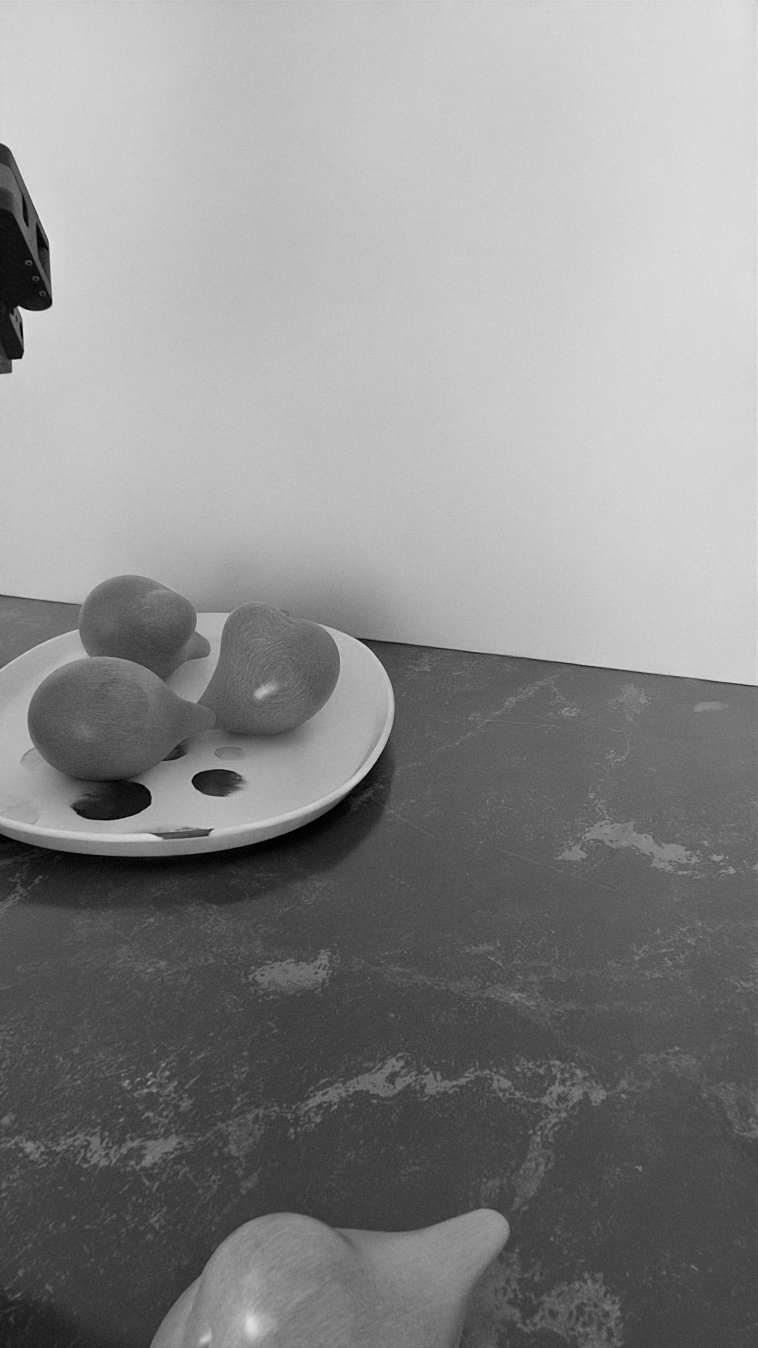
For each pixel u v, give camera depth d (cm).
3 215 44.2
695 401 86.5
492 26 83.9
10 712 82.9
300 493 97.6
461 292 89.4
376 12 85.9
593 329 87.3
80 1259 42.0
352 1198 44.5
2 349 52.2
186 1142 47.0
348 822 70.7
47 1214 43.8
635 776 76.6
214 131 91.8
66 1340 39.1
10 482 105.6
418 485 94.4
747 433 86.0
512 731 82.8
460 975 57.1
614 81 82.5
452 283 89.4
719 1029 53.6
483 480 92.8
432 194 88.1
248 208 92.6
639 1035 53.2
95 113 94.2
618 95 82.7
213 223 93.7
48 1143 46.9
